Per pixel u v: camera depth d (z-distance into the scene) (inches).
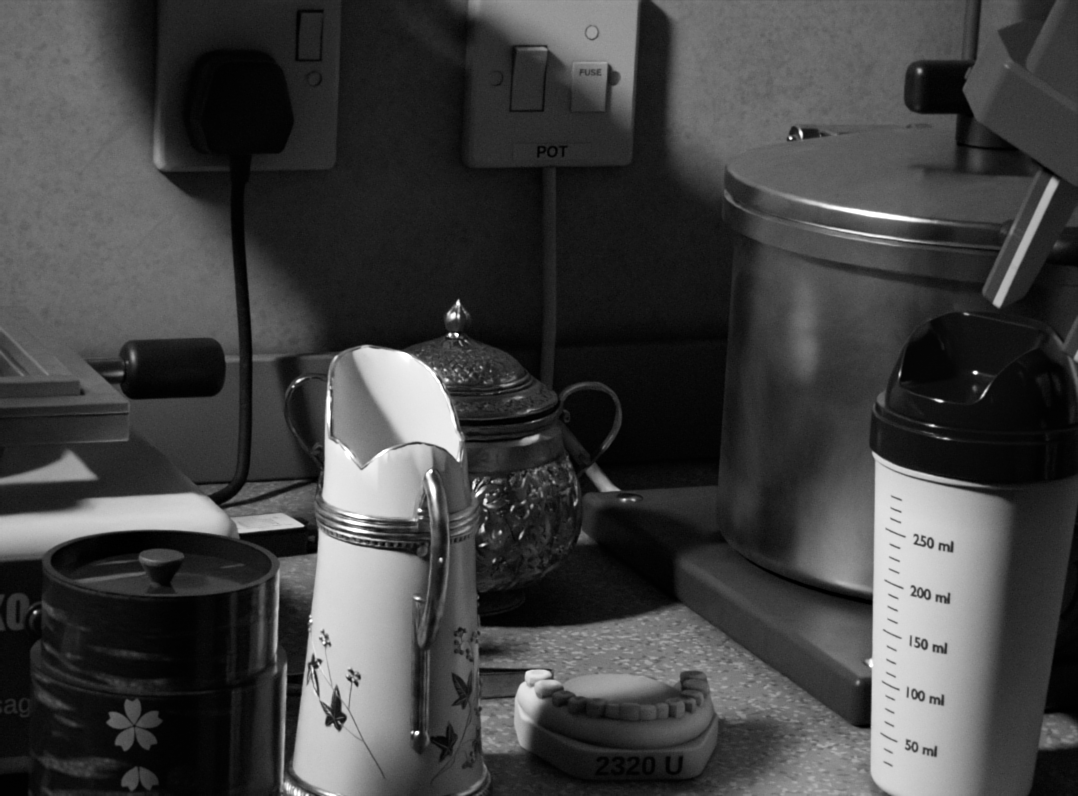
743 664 50.62
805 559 51.67
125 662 38.37
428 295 60.68
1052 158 41.20
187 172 58.38
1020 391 42.95
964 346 44.55
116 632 38.31
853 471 50.83
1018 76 41.16
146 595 38.16
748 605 51.15
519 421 51.36
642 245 62.06
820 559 51.47
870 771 46.09
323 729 43.07
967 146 52.67
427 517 42.19
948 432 42.97
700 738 45.66
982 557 43.35
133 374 46.32
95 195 57.86
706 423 62.92
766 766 46.07
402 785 42.85
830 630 49.94
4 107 56.87
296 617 51.81
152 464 45.58
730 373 53.44
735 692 49.25
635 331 62.45
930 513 43.41
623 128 60.98
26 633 42.42
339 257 59.85
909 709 44.33
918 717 44.27
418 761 42.86
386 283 60.31
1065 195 42.33
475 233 60.73
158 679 38.40
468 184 60.44
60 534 42.47
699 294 62.76
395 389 44.20
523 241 61.13
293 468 59.97
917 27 63.10
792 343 51.31
